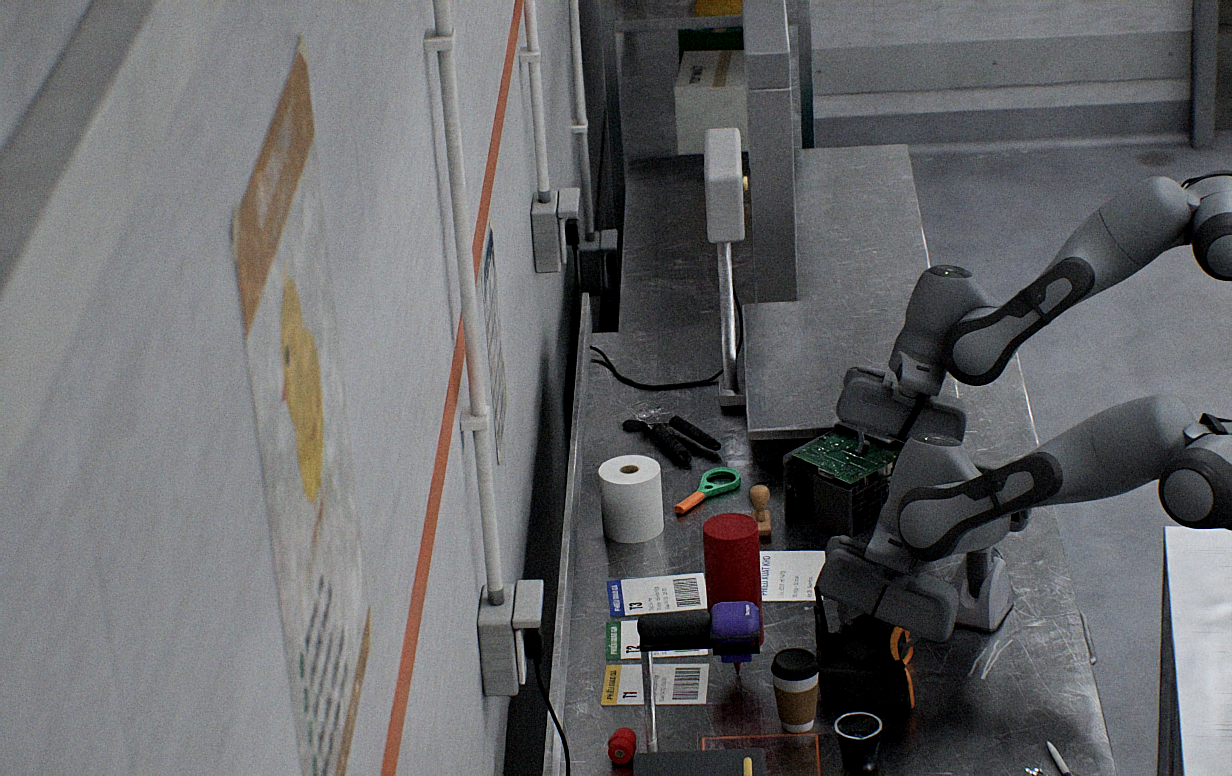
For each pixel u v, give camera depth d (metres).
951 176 7.913
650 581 4.284
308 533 2.301
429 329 3.244
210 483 1.905
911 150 8.080
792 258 5.224
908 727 3.888
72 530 1.516
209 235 1.940
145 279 1.728
